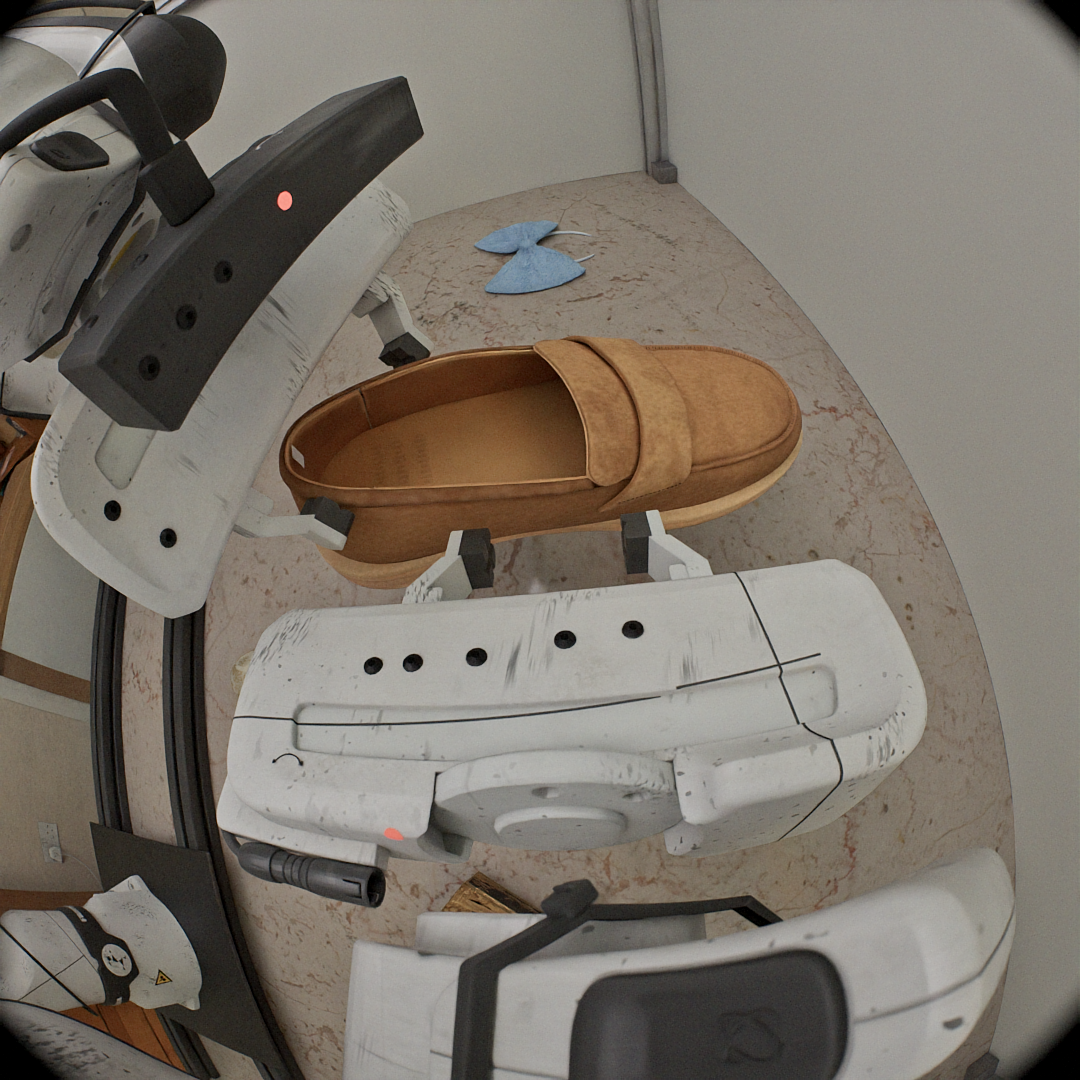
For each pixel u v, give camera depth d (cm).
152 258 5.9
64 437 7.7
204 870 29.3
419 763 9.9
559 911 5.1
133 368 5.6
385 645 12.9
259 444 13.6
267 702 11.5
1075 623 17.6
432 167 65.4
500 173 69.5
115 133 5.3
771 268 53.5
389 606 14.2
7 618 72.2
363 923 30.4
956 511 32.8
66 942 11.3
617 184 70.5
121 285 5.8
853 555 37.4
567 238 63.6
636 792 9.0
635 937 5.6
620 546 41.9
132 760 40.0
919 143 18.9
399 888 31.8
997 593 27.9
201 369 7.2
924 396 33.7
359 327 62.5
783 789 7.3
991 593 28.8
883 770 7.2
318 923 30.4
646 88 52.9
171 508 11.2
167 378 6.4
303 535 17.2
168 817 36.3
